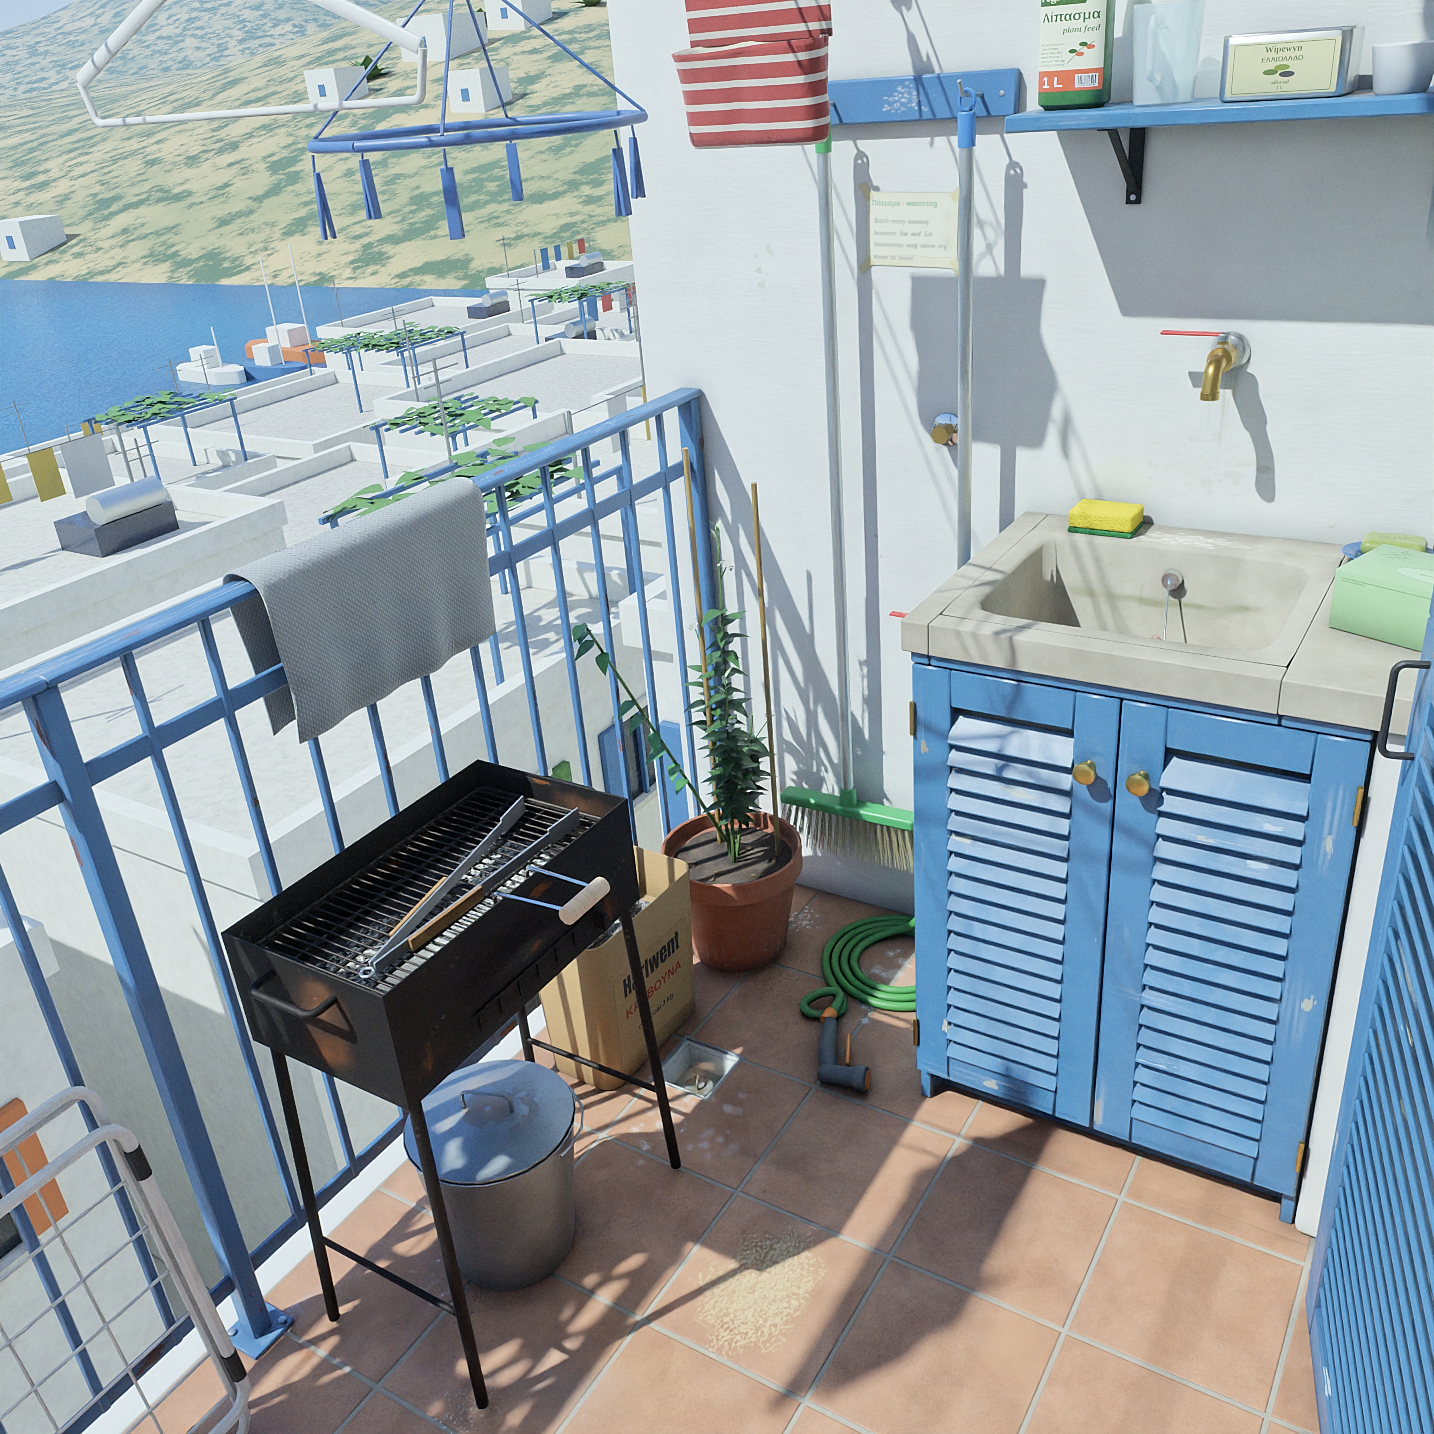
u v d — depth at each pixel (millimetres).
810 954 2454
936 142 1896
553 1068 2230
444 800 1795
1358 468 1781
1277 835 1564
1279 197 1695
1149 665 1556
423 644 1778
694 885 2308
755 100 1659
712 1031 2283
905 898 2531
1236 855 1619
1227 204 1730
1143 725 1603
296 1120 1644
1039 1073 1933
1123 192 1791
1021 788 1741
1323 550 1816
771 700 2500
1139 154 1755
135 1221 1585
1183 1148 1846
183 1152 1640
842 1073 2118
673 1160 1988
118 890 1471
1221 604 1864
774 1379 1677
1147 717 1596
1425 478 1743
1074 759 1674
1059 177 1827
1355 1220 1453
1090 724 1641
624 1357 1723
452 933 1652
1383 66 1461
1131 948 1750
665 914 2166
